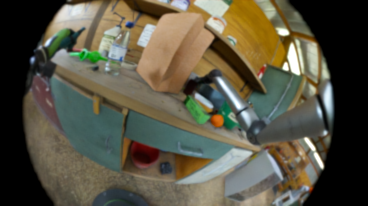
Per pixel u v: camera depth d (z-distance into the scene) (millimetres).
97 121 257
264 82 720
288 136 96
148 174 675
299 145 1326
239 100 295
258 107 747
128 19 432
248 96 903
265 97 683
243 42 590
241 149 502
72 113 223
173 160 950
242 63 558
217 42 514
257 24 423
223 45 502
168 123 281
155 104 265
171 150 367
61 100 177
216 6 392
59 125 320
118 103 229
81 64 196
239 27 500
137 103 235
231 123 415
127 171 593
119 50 219
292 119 87
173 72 353
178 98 414
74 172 303
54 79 115
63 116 222
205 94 674
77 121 249
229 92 324
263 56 644
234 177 989
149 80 365
